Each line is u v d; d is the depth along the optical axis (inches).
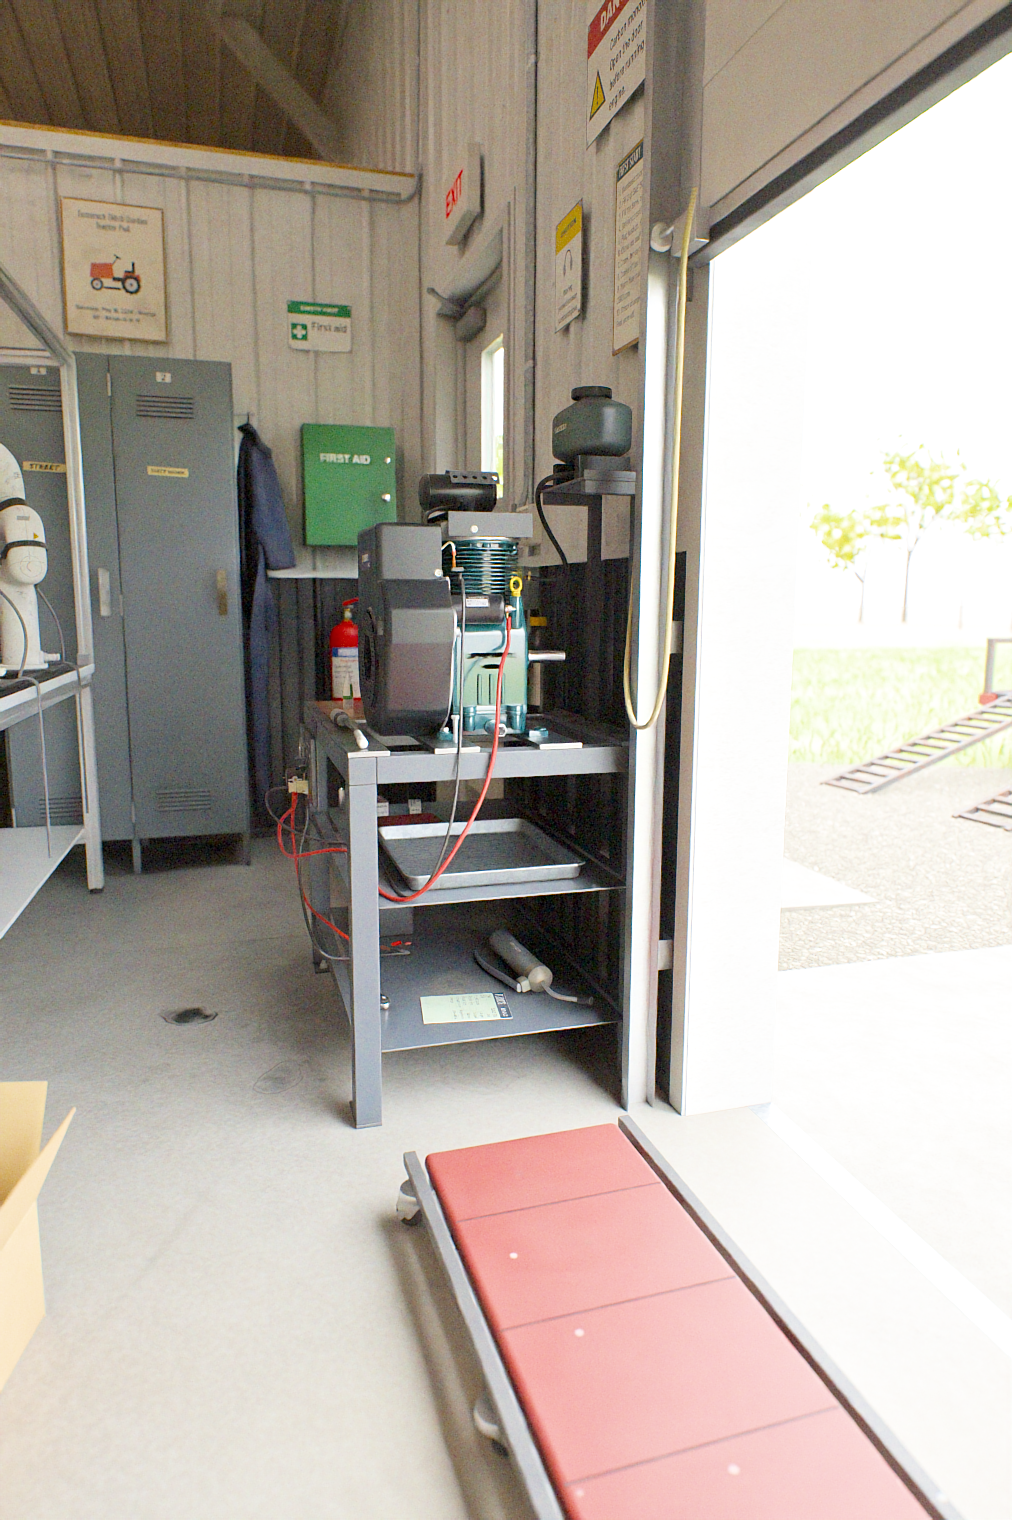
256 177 145.49
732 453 66.90
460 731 69.53
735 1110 74.72
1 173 136.25
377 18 179.81
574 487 77.45
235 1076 79.78
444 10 132.70
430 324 147.24
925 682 469.65
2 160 135.97
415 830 89.50
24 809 132.29
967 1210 62.65
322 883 102.42
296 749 159.81
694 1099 73.91
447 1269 51.12
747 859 72.08
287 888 131.75
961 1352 50.70
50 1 213.90
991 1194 64.37
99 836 128.26
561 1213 55.80
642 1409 42.30
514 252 106.07
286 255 148.25
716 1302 48.76
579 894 96.69
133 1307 53.73
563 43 91.52
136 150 139.81
